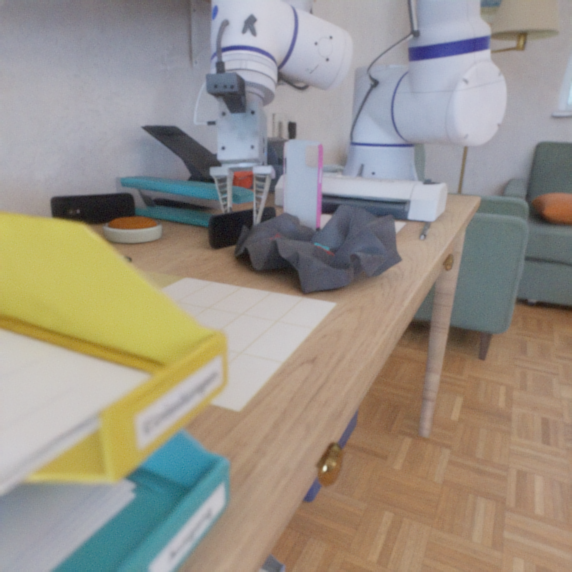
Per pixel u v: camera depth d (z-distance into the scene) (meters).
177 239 0.719
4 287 0.249
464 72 0.875
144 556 0.168
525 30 2.082
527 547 1.078
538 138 3.029
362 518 1.150
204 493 0.200
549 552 1.067
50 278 0.230
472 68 0.875
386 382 1.757
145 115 1.005
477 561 1.040
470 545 1.081
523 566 1.031
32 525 0.198
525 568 1.027
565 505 1.202
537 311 2.487
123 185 0.895
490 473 1.310
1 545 0.189
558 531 1.124
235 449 0.262
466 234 1.779
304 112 1.703
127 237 0.677
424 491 1.240
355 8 1.981
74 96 0.842
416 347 2.043
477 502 1.207
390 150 1.092
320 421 0.289
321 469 0.354
